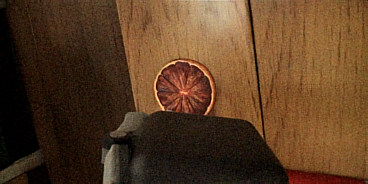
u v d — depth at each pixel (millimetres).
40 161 1746
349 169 228
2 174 1540
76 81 1542
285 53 228
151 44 272
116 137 122
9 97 1610
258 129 249
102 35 1417
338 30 211
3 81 1586
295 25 221
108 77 1456
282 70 232
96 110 1531
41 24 1553
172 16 258
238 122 60
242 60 242
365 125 217
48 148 1736
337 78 218
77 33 1473
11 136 1606
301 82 228
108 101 1488
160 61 272
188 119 58
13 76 1638
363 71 210
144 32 272
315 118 230
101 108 1515
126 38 281
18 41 1645
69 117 1616
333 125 226
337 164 230
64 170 1722
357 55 209
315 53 220
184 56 261
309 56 222
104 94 1488
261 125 249
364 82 211
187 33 256
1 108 1567
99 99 1508
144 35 273
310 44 220
